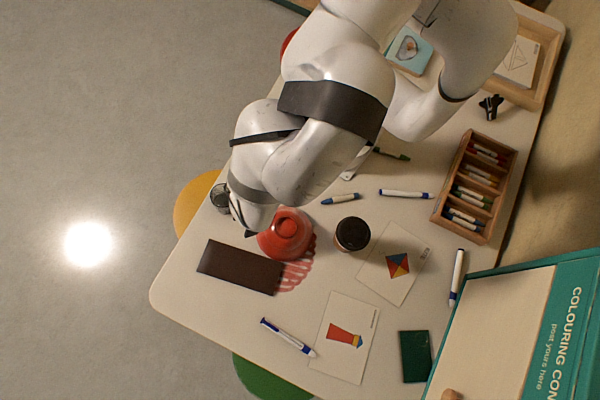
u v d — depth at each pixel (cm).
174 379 115.7
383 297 75.6
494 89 90.6
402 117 56.8
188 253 74.9
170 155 136.2
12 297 118.1
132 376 114.9
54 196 128.4
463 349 53.9
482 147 85.6
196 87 145.0
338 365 71.2
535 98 91.8
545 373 37.0
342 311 74.1
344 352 72.0
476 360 49.5
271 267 74.8
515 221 83.2
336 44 33.3
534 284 45.5
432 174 84.5
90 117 137.7
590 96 77.3
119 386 113.8
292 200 37.1
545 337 39.4
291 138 36.5
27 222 125.1
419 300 76.2
